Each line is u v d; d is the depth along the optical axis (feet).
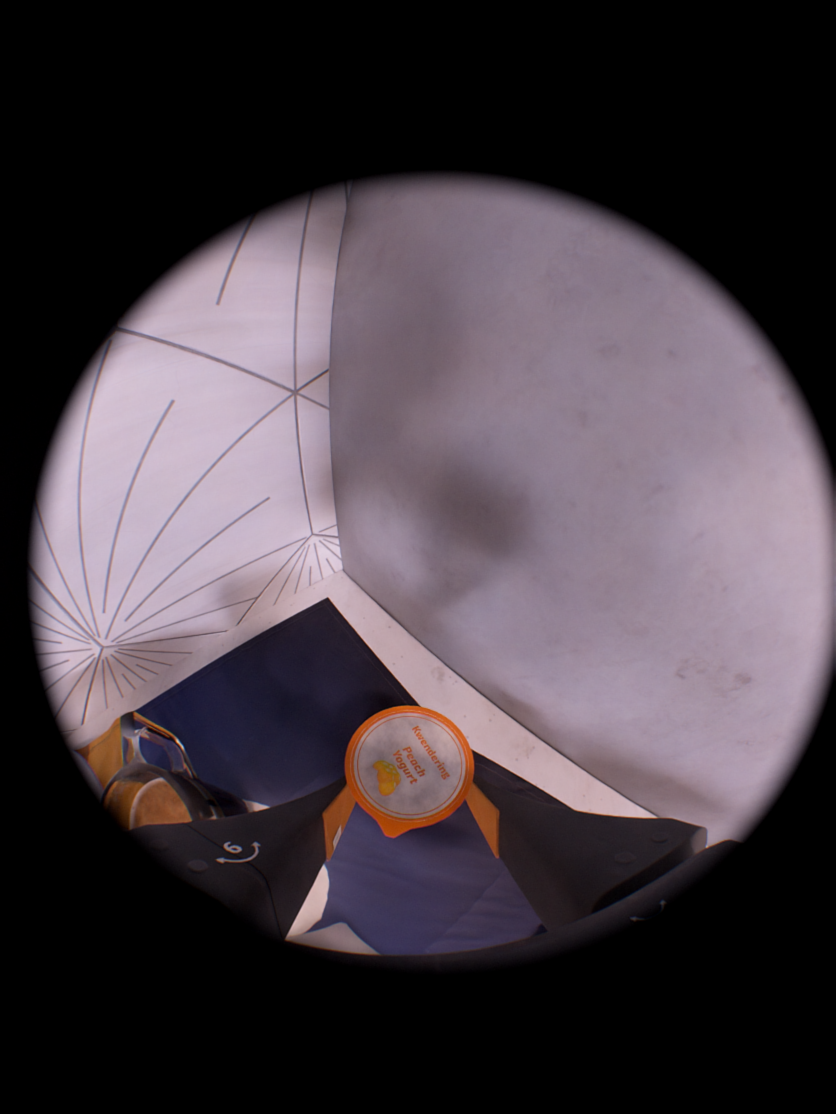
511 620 0.487
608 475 0.256
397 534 0.618
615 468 0.246
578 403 0.237
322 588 0.899
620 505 0.262
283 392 0.450
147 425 0.250
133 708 0.377
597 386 0.210
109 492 0.239
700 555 0.208
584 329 0.179
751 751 0.173
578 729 0.483
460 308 0.248
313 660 0.683
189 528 0.444
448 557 0.530
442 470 0.433
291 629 0.744
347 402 0.513
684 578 0.233
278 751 0.470
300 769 0.452
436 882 0.299
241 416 0.410
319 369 0.474
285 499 0.633
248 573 0.654
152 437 0.272
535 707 0.558
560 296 0.168
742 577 0.172
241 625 0.712
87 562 0.235
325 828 0.189
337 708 0.594
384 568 0.744
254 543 0.624
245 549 0.609
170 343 0.191
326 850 0.173
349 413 0.527
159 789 0.182
